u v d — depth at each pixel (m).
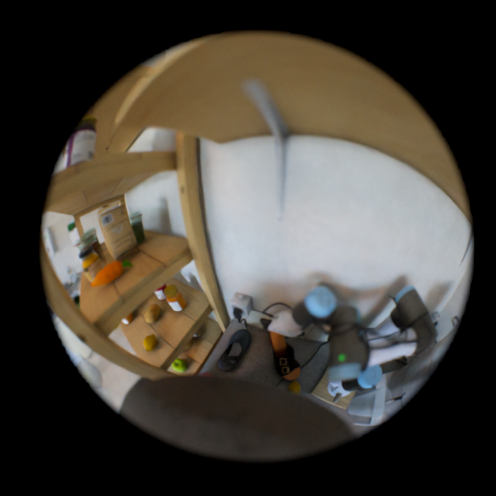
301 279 0.327
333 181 0.196
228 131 0.164
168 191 0.356
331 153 0.171
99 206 0.328
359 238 0.222
